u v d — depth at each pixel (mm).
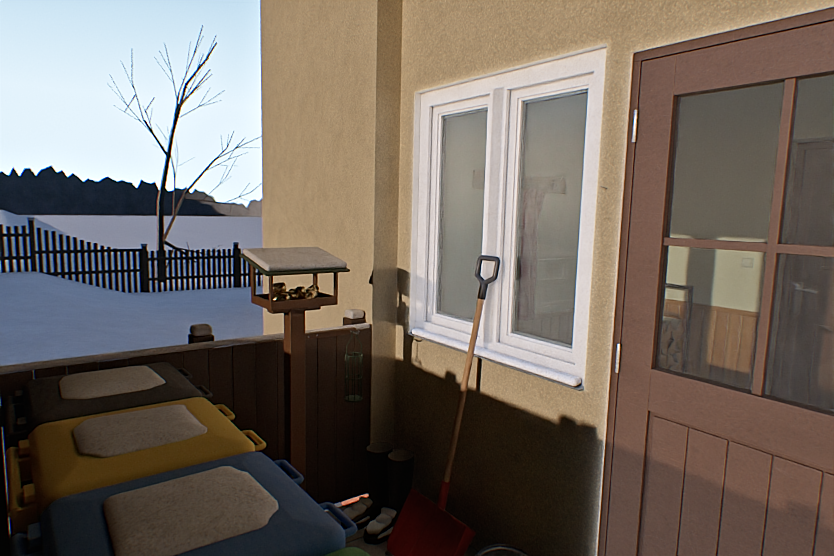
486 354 2406
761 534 1579
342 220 3072
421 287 2835
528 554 2186
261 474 1309
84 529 1073
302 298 2389
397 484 2647
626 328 1877
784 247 1493
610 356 1928
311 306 2321
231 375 2471
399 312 2945
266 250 2366
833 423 1418
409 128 2781
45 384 1913
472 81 2449
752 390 1578
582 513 2062
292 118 3509
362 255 2923
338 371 2796
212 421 1623
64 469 1313
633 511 1895
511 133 2317
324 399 2767
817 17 1395
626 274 1865
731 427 1620
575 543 2096
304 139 3390
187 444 1461
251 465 1352
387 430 3024
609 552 1982
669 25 1694
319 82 3194
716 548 1685
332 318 3233
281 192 3710
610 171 1885
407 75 2769
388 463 2660
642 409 1846
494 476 2431
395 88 2798
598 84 1943
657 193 1761
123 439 1432
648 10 1745
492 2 2278
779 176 1493
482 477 2494
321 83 3176
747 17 1519
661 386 1788
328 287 3251
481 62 2348
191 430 1516
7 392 1990
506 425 2353
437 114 2695
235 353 2470
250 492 1183
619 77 1838
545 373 2146
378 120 2762
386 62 2750
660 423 1806
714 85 1603
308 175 3375
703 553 1717
